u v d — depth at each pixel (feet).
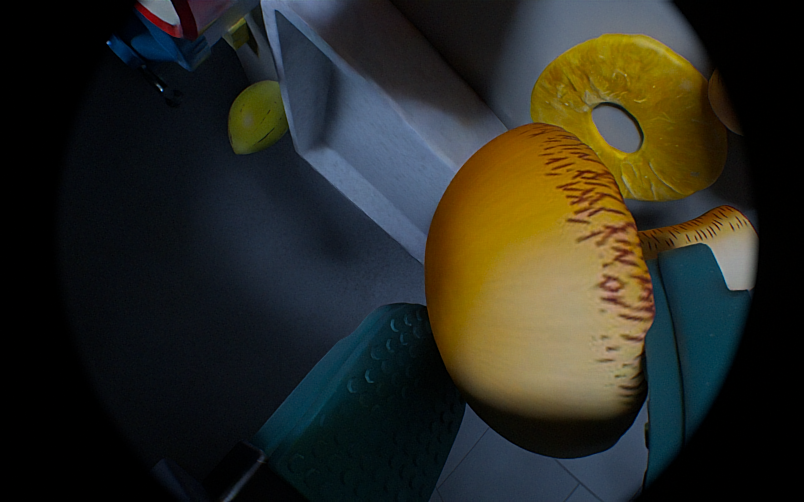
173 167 1.906
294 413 0.173
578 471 0.950
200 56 0.473
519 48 0.375
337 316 2.283
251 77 1.528
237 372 2.092
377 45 0.436
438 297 0.174
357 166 1.478
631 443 0.884
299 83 0.740
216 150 1.982
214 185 1.992
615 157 0.385
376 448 0.189
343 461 0.170
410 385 0.226
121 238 1.828
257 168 2.067
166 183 1.899
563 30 0.313
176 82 1.873
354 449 0.175
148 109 1.831
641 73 0.269
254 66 1.312
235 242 2.051
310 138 1.395
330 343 2.278
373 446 0.188
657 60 0.248
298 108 0.900
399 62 0.448
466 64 0.465
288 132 2.112
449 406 0.251
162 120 1.865
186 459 1.993
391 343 0.221
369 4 0.432
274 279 2.139
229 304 2.059
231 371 2.079
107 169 1.774
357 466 0.176
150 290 1.899
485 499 1.118
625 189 0.408
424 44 0.462
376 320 0.234
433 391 0.242
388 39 0.442
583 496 0.870
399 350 0.228
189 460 2.000
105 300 1.806
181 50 0.418
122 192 1.815
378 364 0.210
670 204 0.395
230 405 2.084
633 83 0.284
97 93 1.704
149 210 1.875
